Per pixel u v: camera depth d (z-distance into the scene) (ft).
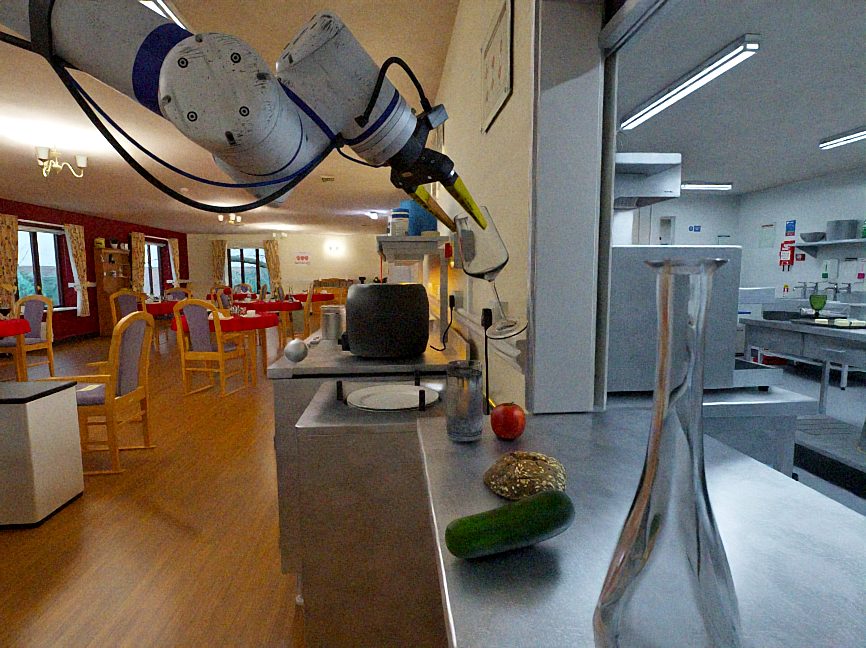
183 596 5.793
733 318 3.921
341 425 3.500
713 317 3.904
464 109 6.155
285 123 1.516
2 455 7.168
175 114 1.333
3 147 13.700
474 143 5.444
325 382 4.878
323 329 7.402
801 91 9.704
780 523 1.815
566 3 2.950
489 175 4.626
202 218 31.350
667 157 3.606
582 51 2.991
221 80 1.331
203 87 1.329
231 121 1.344
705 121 11.610
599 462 2.406
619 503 1.978
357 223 34.896
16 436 7.158
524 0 3.337
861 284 16.862
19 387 7.770
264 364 18.414
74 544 6.920
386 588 3.683
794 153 14.790
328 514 3.575
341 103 1.873
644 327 3.857
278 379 5.207
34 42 1.407
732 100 10.196
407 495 3.617
